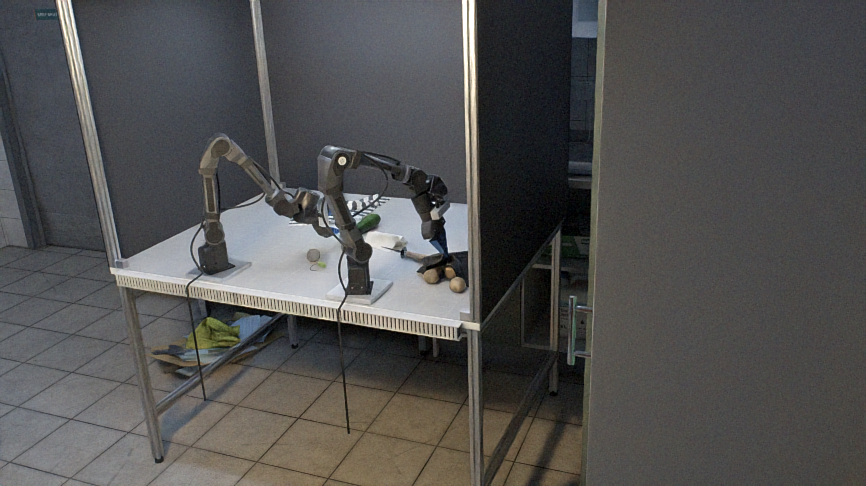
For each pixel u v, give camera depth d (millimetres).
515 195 2209
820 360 1036
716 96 970
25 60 4650
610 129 1033
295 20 3060
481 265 1983
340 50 3027
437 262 2302
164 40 2664
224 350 3444
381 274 2390
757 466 1124
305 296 2254
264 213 3027
